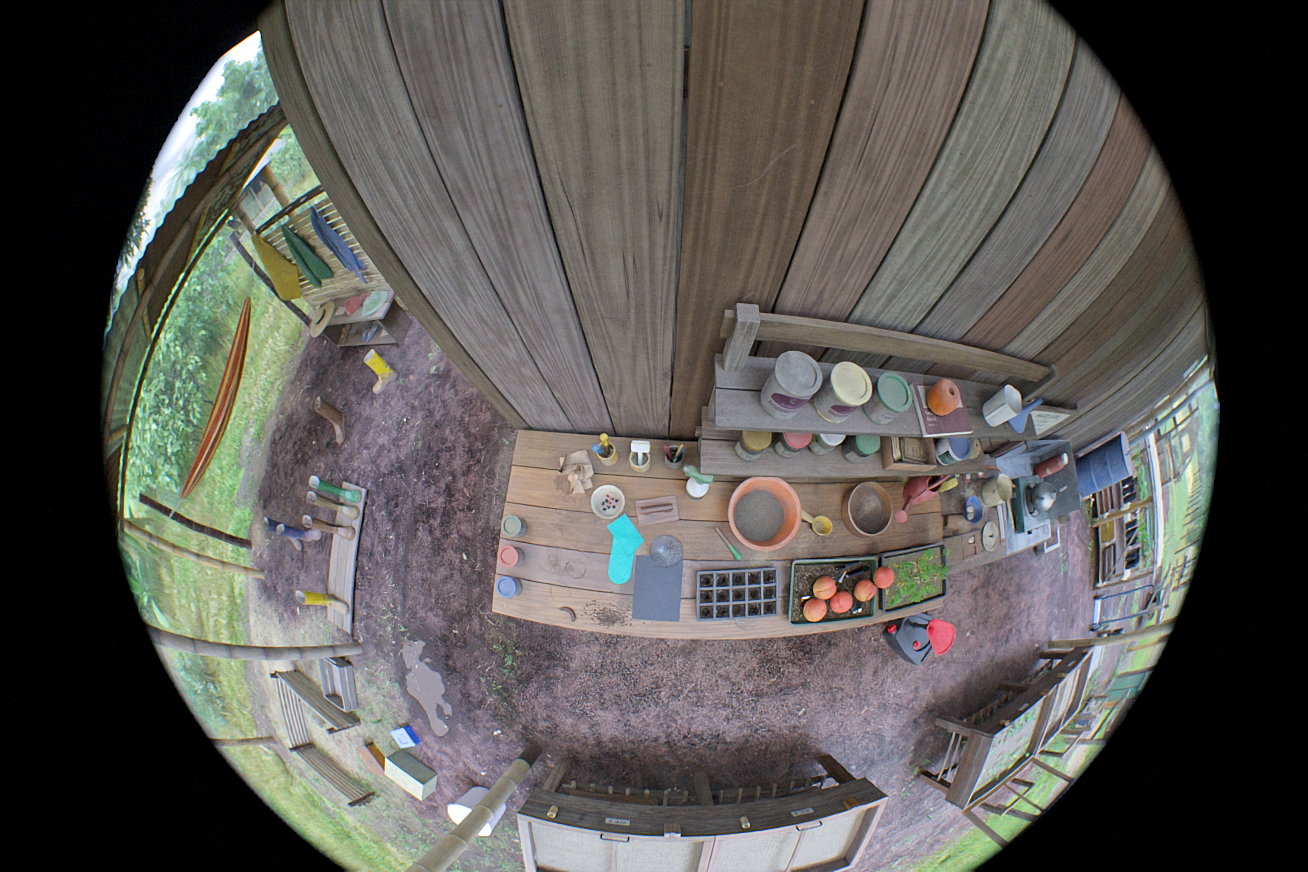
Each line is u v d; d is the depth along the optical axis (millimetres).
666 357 873
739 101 313
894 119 278
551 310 724
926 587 1018
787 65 254
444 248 545
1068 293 388
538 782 1213
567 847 645
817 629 1041
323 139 255
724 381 771
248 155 444
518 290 665
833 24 185
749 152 381
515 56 248
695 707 1519
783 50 237
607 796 1049
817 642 1661
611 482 1298
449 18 170
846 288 591
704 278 618
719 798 1053
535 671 1601
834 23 183
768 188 430
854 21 171
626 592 1125
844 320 693
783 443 966
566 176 430
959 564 1168
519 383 1053
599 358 896
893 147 317
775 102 306
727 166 406
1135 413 712
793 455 958
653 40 244
